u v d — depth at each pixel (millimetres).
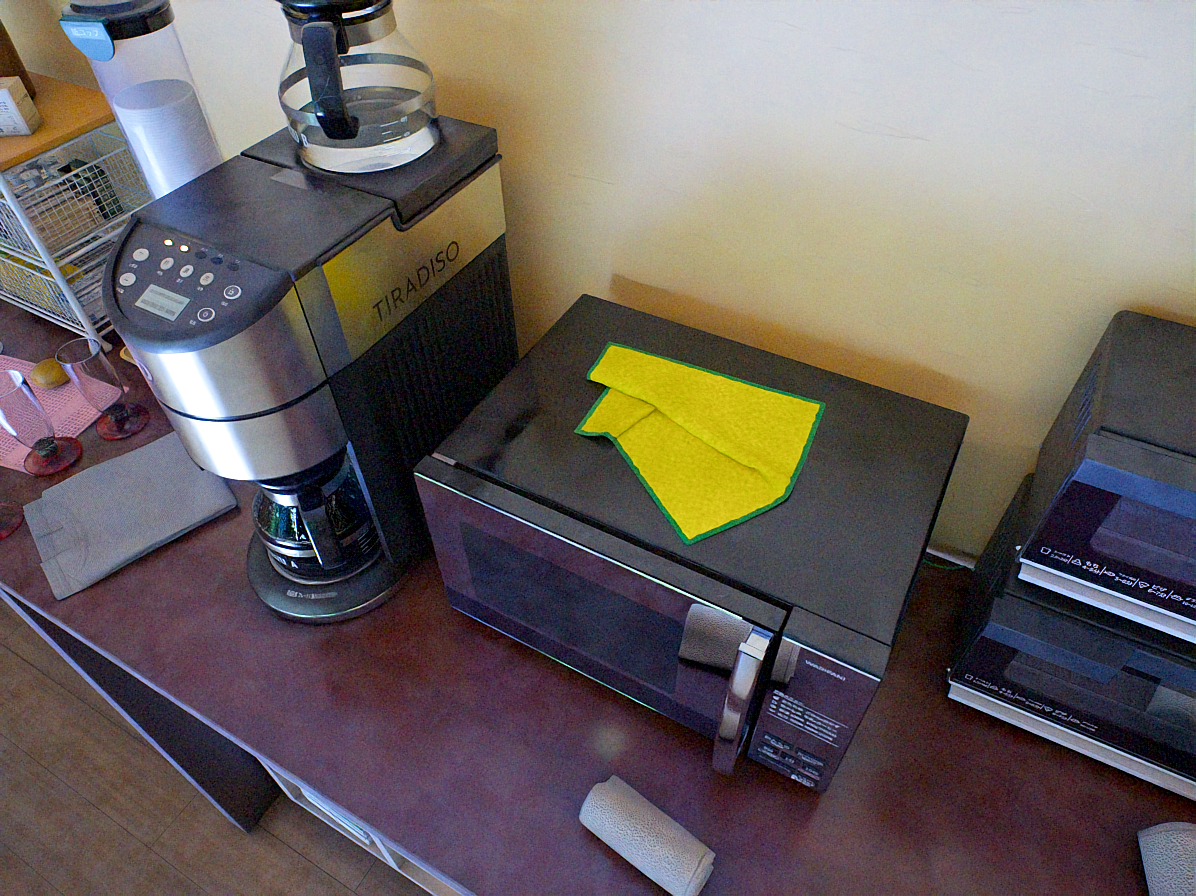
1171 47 583
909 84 687
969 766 817
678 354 875
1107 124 634
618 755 833
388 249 750
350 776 823
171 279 685
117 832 1742
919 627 929
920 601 954
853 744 835
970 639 805
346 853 1703
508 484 752
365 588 943
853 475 748
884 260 804
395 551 956
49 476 1124
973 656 804
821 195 793
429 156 793
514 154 952
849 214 791
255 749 845
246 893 1653
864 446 774
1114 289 713
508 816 792
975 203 724
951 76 667
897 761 822
